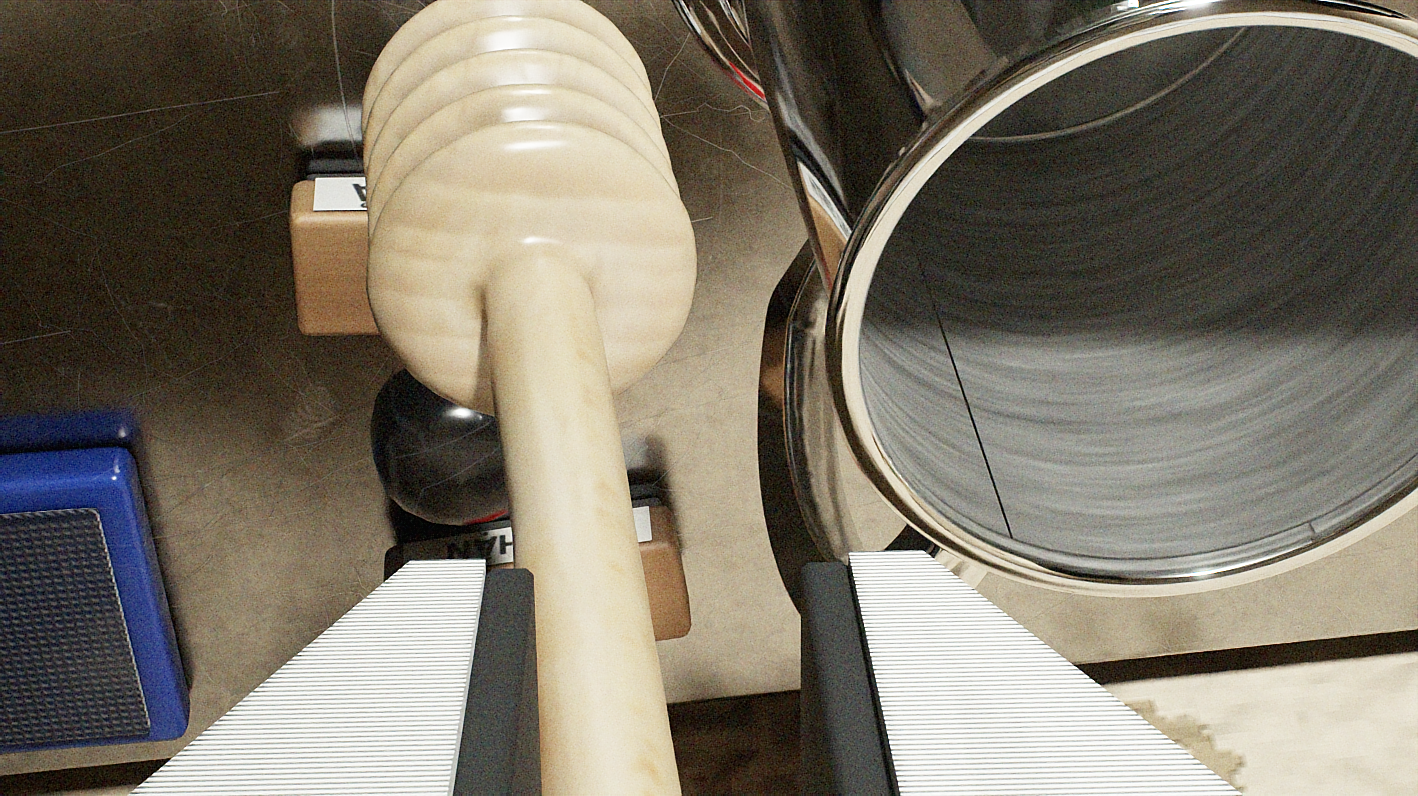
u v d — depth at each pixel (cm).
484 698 9.1
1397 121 32.4
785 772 49.1
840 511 34.6
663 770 10.8
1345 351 31.5
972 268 35.2
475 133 14.6
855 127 27.7
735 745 49.7
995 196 37.1
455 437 34.6
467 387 15.3
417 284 14.9
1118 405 32.7
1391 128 32.5
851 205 27.4
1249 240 34.4
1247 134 36.0
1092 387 33.0
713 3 37.1
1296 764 48.4
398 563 43.4
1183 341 33.5
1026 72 25.1
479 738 8.8
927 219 36.0
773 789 48.7
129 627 43.8
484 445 34.7
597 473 12.7
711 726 50.1
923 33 27.1
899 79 27.1
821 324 37.1
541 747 11.0
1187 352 33.3
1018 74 25.1
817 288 37.1
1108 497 31.1
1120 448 31.9
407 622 9.6
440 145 15.1
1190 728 49.3
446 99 15.6
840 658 9.4
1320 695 49.8
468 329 15.1
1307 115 35.0
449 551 43.4
